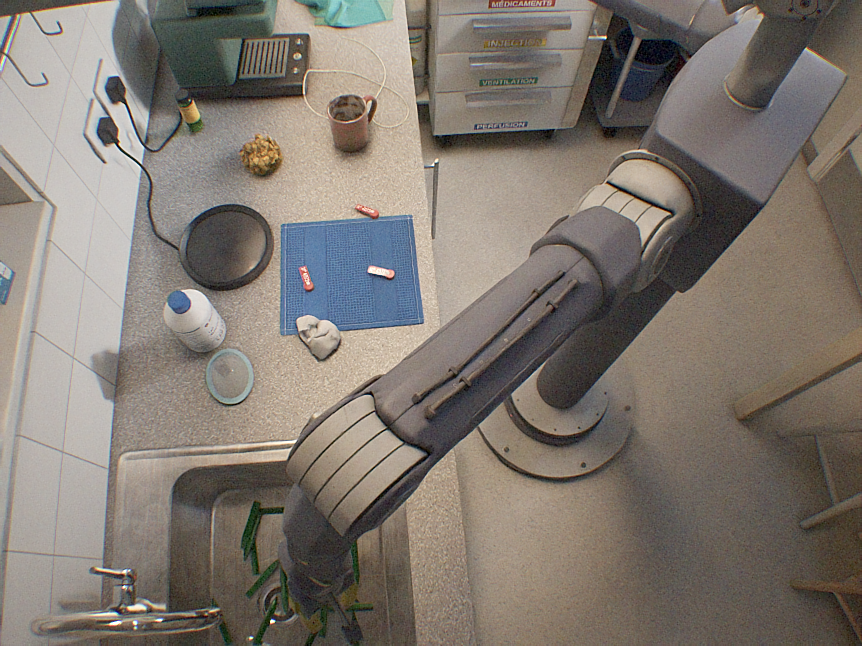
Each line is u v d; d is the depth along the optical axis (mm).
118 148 1081
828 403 1992
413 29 1935
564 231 668
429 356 565
